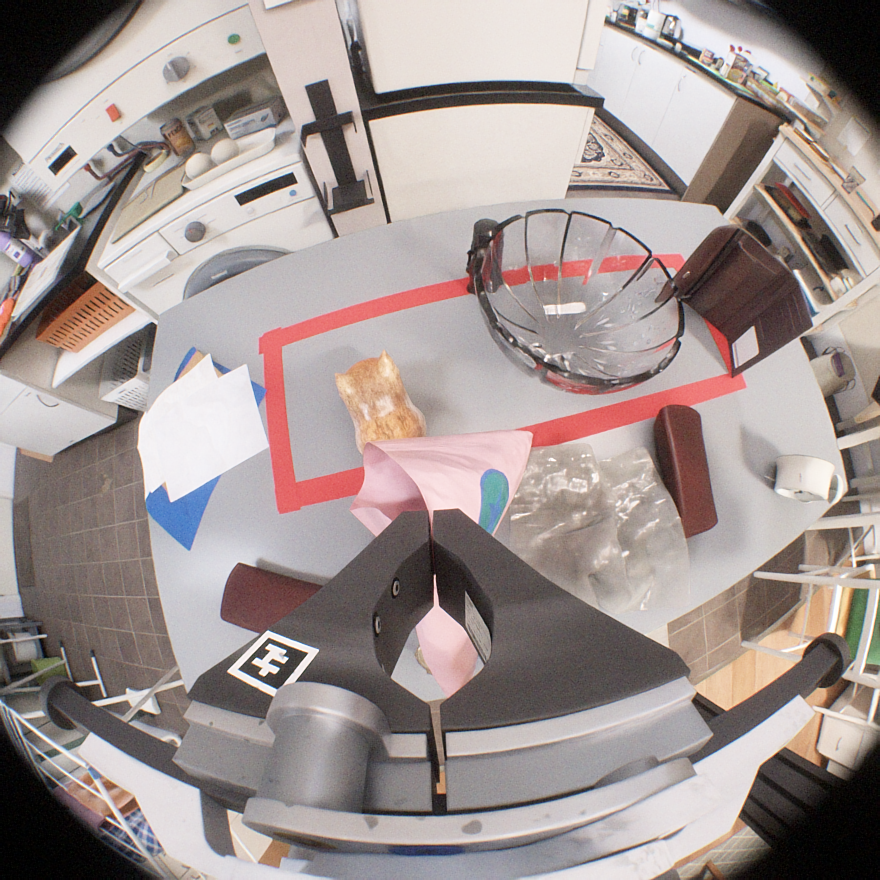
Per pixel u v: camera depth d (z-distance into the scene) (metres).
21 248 0.457
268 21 0.193
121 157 0.543
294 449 0.429
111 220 0.518
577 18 0.291
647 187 1.534
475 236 0.369
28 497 1.222
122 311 0.743
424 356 0.453
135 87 0.216
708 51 0.631
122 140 0.489
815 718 0.655
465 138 0.576
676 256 0.490
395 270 0.494
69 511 1.188
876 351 0.764
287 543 0.398
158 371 0.479
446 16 0.300
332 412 0.439
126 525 1.160
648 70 1.056
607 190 1.522
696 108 0.959
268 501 0.413
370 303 0.479
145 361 1.040
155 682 0.956
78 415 0.948
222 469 0.425
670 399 0.422
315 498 0.411
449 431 0.425
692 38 0.807
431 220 0.520
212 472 0.424
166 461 0.424
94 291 0.598
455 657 0.159
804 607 0.895
